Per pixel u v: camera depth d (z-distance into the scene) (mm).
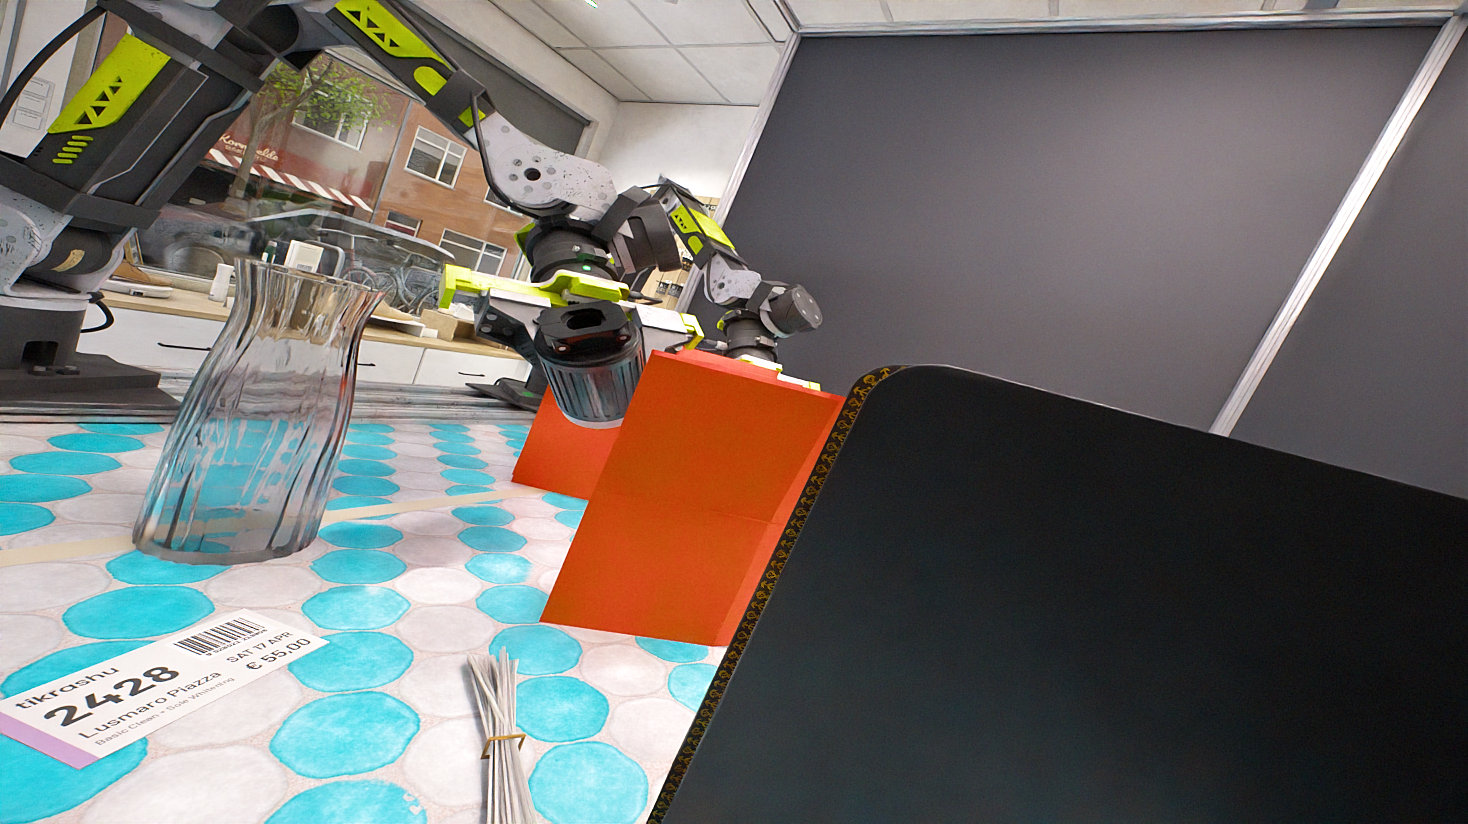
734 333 692
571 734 254
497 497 513
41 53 370
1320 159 812
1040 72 982
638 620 345
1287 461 127
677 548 339
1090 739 139
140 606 263
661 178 819
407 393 799
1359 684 131
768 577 191
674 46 2947
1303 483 127
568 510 528
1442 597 127
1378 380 508
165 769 191
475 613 327
